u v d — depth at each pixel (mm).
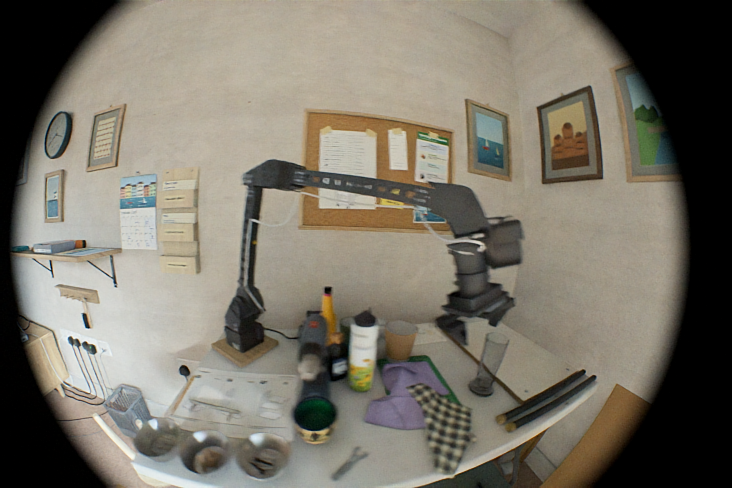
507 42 766
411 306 886
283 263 782
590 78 419
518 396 387
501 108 817
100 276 653
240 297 567
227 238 738
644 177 316
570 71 493
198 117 647
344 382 517
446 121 790
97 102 520
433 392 457
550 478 414
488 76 783
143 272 695
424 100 764
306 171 432
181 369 746
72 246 519
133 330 715
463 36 733
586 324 545
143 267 692
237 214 731
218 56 611
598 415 375
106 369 706
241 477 228
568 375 405
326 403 381
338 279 821
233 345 593
